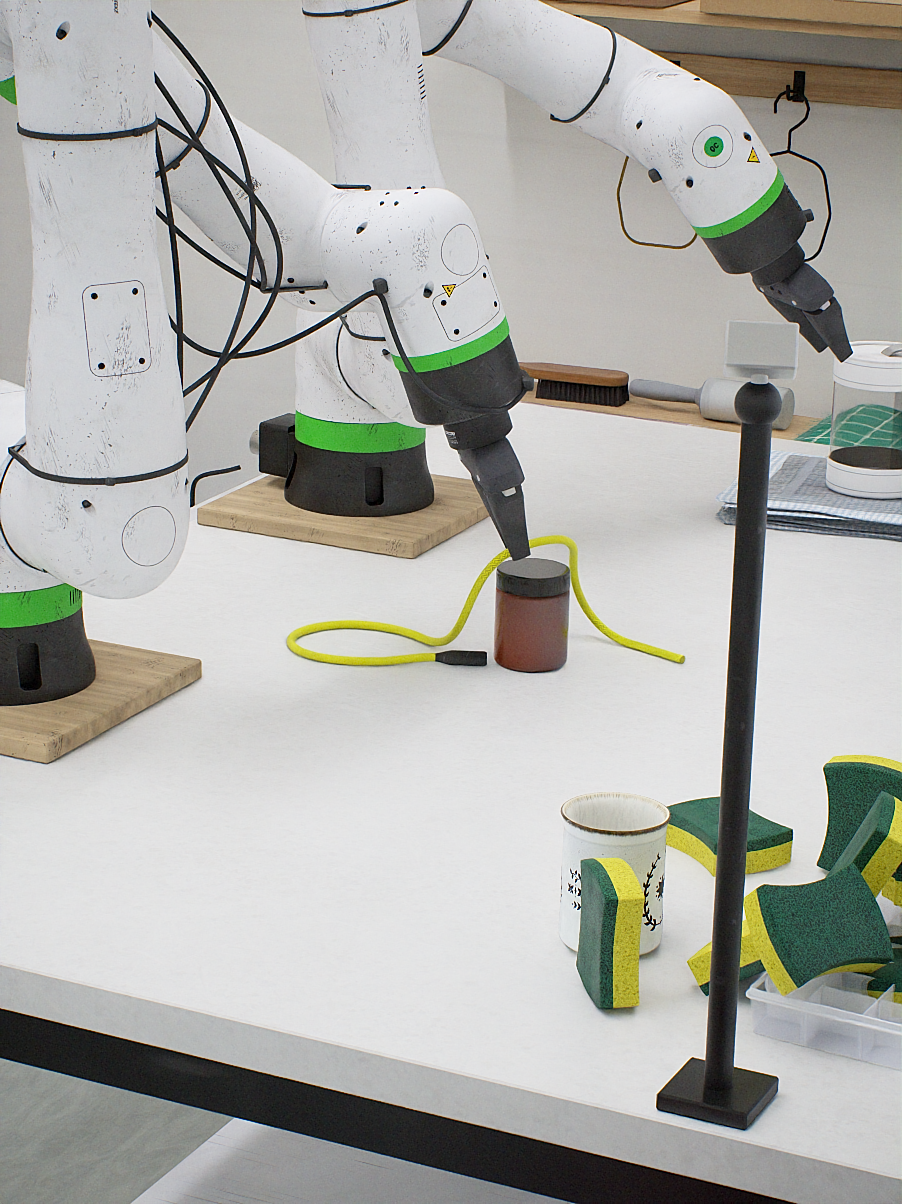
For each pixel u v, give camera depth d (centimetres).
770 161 304.3
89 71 223.7
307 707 259.8
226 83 452.4
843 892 201.3
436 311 255.4
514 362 261.2
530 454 342.8
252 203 251.7
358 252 256.8
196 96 252.1
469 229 255.7
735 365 175.5
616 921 201.1
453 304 255.5
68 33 222.7
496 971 209.1
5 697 252.5
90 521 234.1
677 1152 188.8
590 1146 191.4
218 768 245.2
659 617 286.5
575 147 432.1
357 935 214.3
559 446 346.6
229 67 451.5
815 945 198.2
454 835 232.8
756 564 179.9
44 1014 207.8
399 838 231.9
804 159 414.0
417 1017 201.8
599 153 430.9
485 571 268.8
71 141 225.5
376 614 285.0
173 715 256.9
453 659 270.7
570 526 315.2
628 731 256.1
